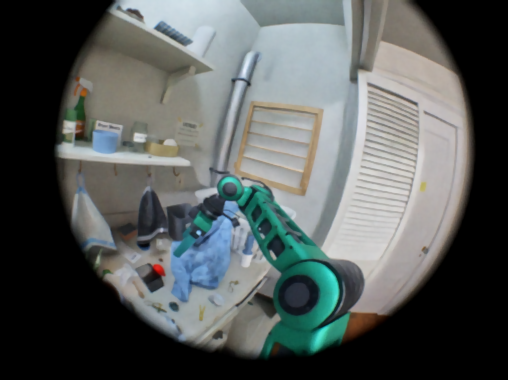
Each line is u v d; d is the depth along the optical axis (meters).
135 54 0.353
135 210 0.539
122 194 0.466
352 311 0.569
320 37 0.925
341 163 0.787
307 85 0.957
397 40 0.614
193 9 0.527
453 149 0.415
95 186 0.308
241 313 0.666
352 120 0.774
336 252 0.587
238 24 0.924
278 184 0.968
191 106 0.834
